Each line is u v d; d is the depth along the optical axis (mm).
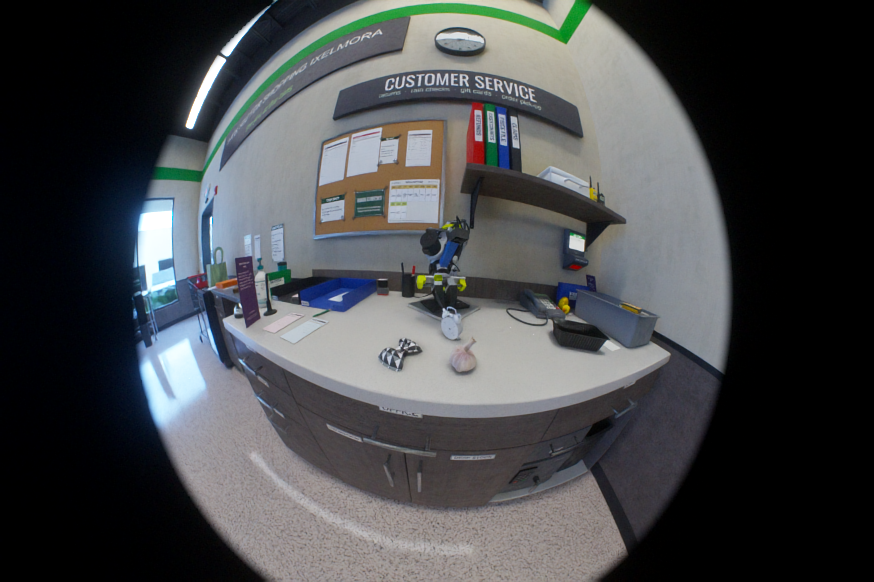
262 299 465
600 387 207
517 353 359
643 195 311
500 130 444
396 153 707
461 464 320
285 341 311
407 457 328
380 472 379
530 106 537
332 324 444
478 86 545
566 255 724
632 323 282
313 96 615
